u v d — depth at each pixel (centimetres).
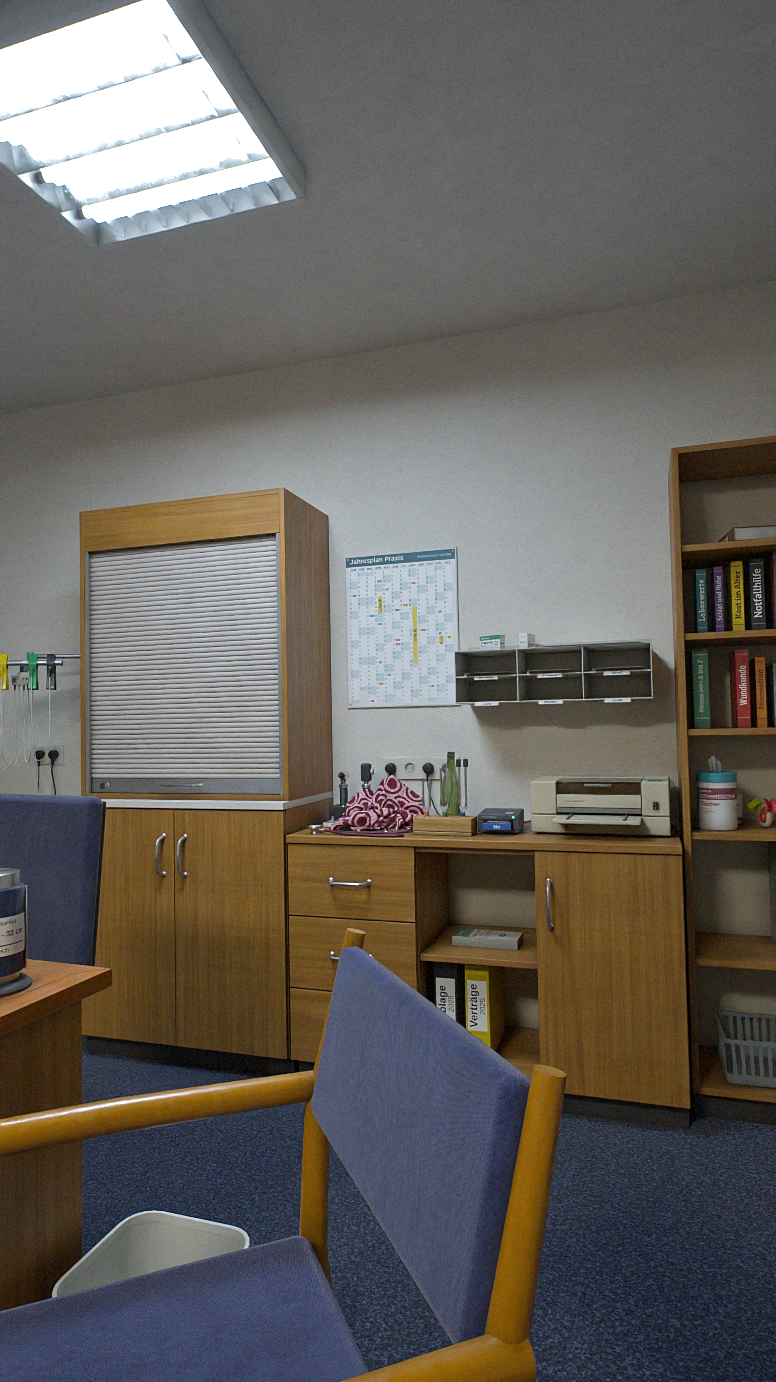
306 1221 108.9
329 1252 175.5
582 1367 143.1
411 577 293.5
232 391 319.9
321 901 254.8
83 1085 260.0
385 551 297.8
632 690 268.7
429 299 266.3
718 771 239.8
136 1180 204.9
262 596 271.1
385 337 291.8
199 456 323.7
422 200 215.9
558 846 231.7
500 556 284.4
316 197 213.8
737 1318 154.1
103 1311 93.3
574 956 229.9
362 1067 95.2
